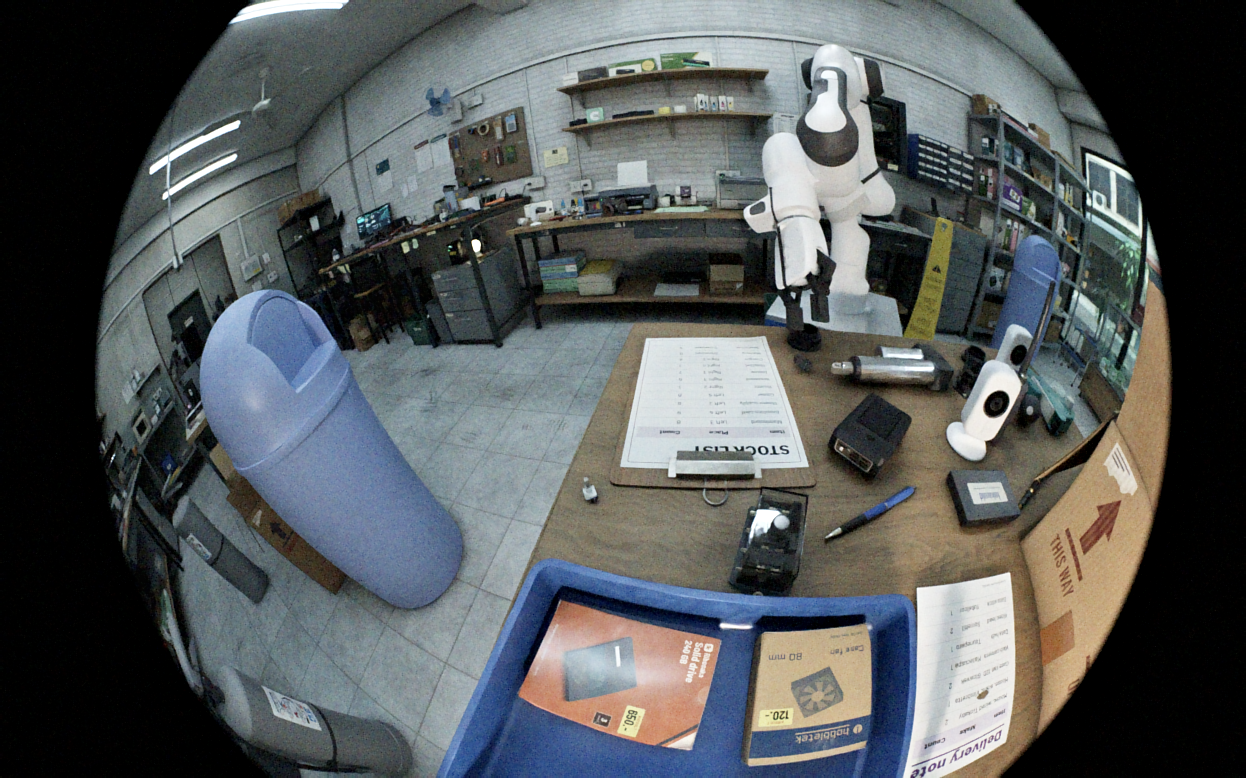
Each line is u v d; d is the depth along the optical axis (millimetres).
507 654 173
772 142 457
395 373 2152
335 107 1766
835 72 329
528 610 204
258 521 524
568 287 2396
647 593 210
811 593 220
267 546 858
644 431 402
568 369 1915
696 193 1970
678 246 2432
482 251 2294
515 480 1282
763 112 1671
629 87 1744
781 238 483
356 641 643
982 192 1257
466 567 959
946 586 172
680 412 423
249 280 2087
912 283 1809
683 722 140
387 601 767
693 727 136
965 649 115
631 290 2289
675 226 1774
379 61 1514
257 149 1360
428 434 1554
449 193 1868
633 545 286
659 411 429
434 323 2305
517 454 1401
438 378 2006
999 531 187
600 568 269
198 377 797
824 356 497
